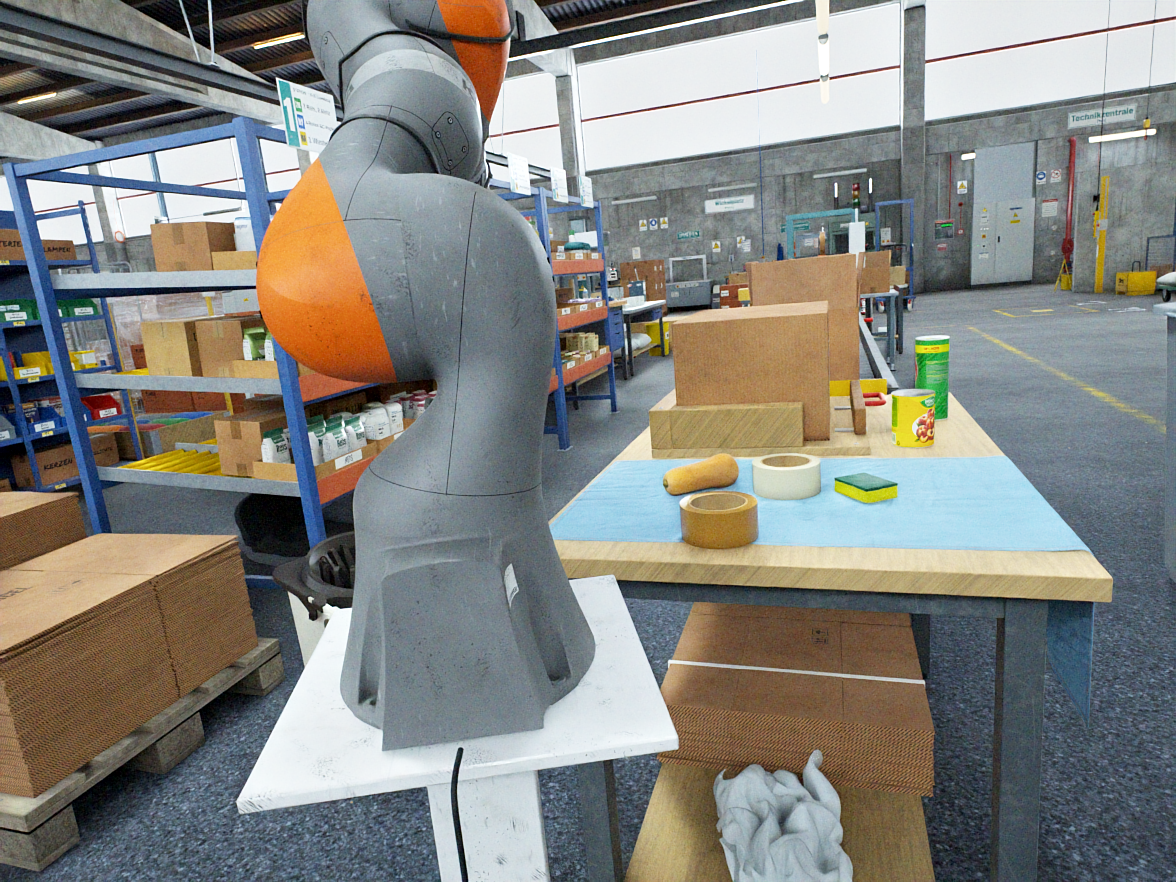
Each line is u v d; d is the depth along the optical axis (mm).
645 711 606
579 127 20712
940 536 976
